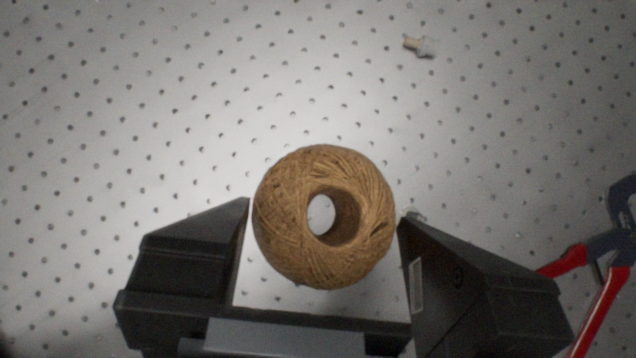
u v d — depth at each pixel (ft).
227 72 1.436
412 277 0.614
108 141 1.408
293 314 0.348
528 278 0.421
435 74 1.466
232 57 1.439
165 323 0.345
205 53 1.436
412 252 0.631
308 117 1.441
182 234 0.404
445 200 1.447
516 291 0.411
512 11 1.489
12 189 1.387
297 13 1.456
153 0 1.436
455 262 0.483
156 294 0.341
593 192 1.472
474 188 1.454
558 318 0.398
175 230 0.415
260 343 0.326
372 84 1.455
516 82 1.478
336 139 1.481
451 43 1.474
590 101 1.487
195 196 1.412
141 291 0.353
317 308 1.412
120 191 1.402
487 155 1.461
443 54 1.471
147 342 0.374
